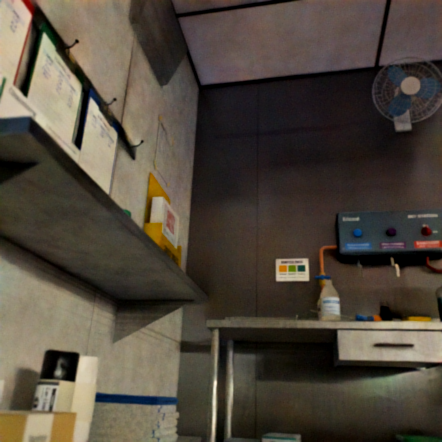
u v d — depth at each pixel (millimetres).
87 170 1358
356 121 2697
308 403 2147
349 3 2368
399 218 2279
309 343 2253
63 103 1237
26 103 757
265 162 2719
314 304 2324
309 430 2100
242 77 2947
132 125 1831
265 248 2502
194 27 2567
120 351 1629
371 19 2460
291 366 2229
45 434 640
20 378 1063
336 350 1893
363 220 2315
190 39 2654
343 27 2520
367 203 2479
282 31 2566
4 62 995
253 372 2256
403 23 2478
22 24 1067
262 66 2842
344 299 2302
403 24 2484
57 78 1213
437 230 2215
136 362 1774
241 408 2201
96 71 1526
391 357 1720
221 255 2541
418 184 2460
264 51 2719
